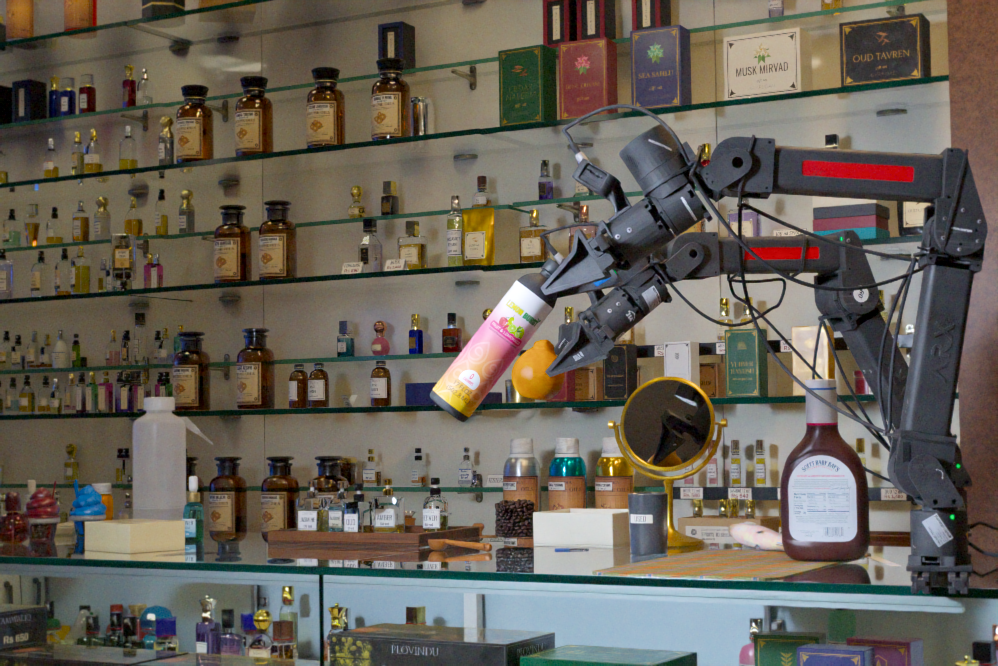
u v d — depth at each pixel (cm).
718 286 354.9
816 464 215.7
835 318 234.9
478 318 383.3
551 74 354.6
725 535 325.9
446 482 385.7
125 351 423.2
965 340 302.7
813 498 215.5
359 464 397.7
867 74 317.7
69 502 442.1
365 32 401.9
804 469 216.2
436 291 389.1
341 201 403.3
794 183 182.6
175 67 430.4
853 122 341.9
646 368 353.6
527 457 352.3
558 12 364.4
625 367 339.8
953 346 180.3
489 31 385.0
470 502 382.4
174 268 427.8
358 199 390.9
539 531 253.8
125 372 434.5
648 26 353.8
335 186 404.3
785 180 182.7
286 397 408.9
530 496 350.7
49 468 446.1
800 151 182.8
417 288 391.7
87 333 441.4
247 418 414.5
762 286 350.1
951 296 180.6
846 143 342.4
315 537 263.9
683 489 343.3
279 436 409.5
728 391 328.5
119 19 441.0
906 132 336.4
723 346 340.3
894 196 182.5
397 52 384.8
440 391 187.6
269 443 410.9
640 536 234.2
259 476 412.0
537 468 352.6
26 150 454.9
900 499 321.3
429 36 392.9
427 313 390.1
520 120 353.7
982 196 302.3
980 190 302.5
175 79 430.2
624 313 221.5
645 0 354.3
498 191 382.1
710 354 341.7
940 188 181.3
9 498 279.2
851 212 317.0
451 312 386.9
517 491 350.5
